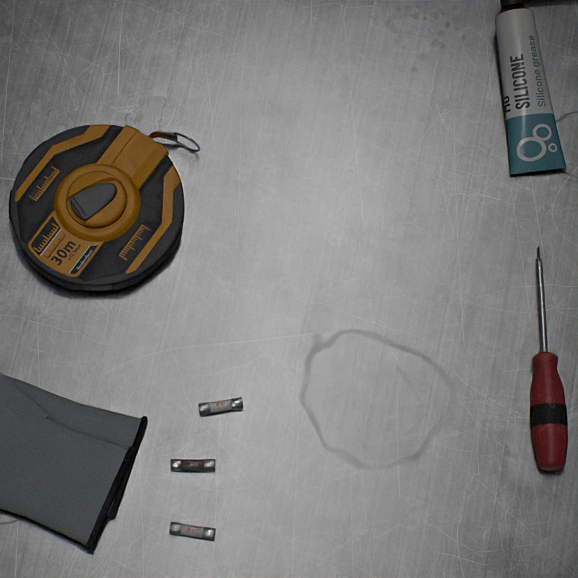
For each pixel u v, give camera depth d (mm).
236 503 1287
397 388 1319
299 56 1417
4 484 1265
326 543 1277
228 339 1331
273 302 1342
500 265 1355
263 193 1374
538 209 1372
